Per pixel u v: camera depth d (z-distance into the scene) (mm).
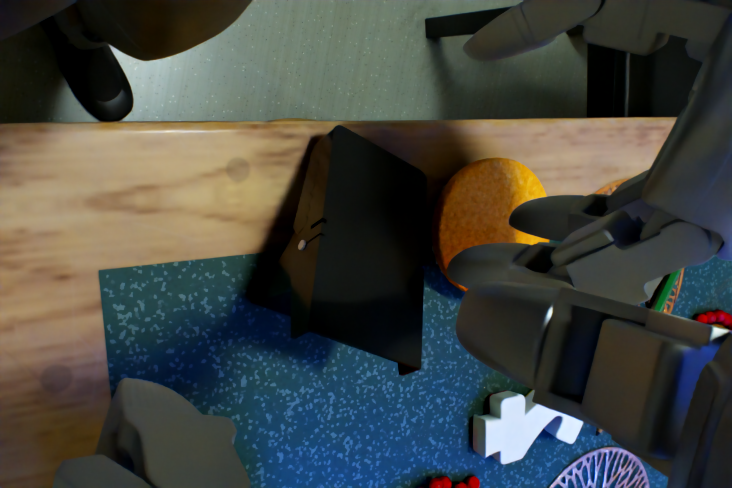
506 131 361
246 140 290
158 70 972
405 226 296
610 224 216
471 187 330
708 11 192
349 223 274
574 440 405
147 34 405
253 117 1052
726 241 187
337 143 288
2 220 249
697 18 195
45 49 895
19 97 889
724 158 179
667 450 106
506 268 240
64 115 920
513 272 236
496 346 151
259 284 299
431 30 1166
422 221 305
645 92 833
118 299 274
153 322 282
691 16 196
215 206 288
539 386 142
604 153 400
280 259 290
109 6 426
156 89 975
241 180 292
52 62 902
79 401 272
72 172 258
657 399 106
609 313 133
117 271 272
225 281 295
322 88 1102
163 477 67
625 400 113
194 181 282
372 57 1139
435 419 366
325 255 259
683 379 105
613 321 124
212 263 291
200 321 292
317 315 245
